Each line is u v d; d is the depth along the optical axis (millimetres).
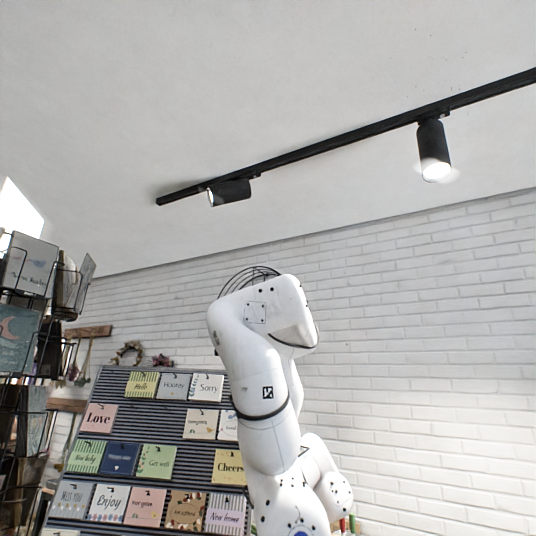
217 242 2454
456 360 1592
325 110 1283
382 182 1689
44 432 959
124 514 668
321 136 1412
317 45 1048
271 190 1800
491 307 1591
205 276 2615
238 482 671
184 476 698
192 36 1040
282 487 435
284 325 541
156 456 715
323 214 2010
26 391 887
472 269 1686
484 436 1451
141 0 950
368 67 1110
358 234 2068
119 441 751
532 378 1432
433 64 1089
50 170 1724
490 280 1630
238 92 1225
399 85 1167
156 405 790
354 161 1550
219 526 632
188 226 2237
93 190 1881
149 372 825
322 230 2202
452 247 1768
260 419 428
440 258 1780
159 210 2056
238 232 2286
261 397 441
